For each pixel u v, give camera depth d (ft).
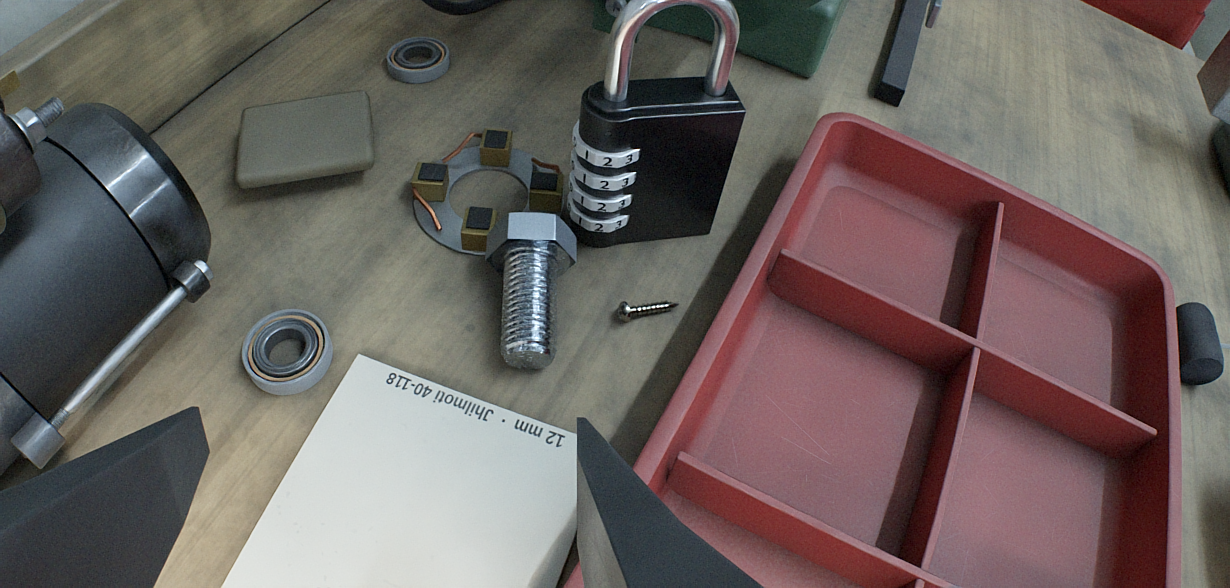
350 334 0.808
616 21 0.702
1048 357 0.858
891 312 0.803
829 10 1.100
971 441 0.772
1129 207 1.094
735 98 0.792
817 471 0.738
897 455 0.756
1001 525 0.706
